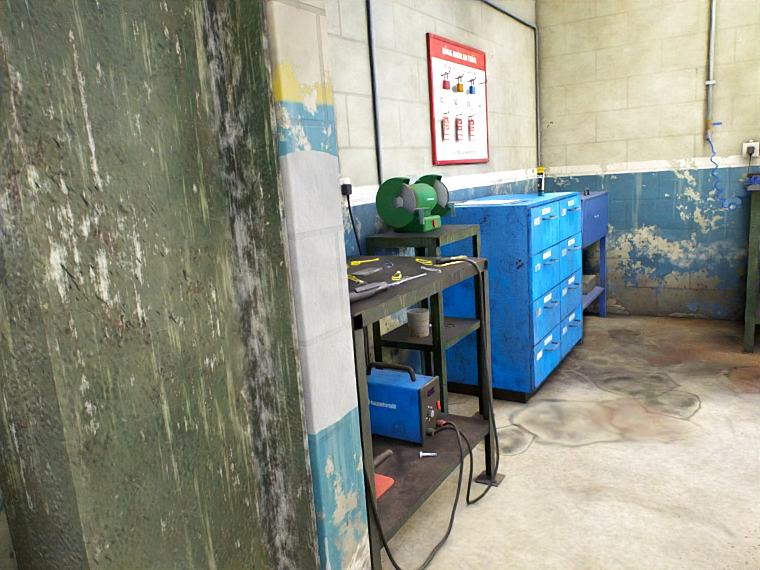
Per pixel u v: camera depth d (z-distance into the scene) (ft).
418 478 5.657
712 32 11.621
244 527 3.742
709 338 11.510
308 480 3.771
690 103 12.156
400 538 5.937
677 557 5.373
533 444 7.710
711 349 10.871
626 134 12.896
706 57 11.853
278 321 3.619
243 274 3.640
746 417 8.048
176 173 3.182
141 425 3.062
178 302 3.230
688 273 12.811
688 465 6.928
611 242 13.510
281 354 3.662
